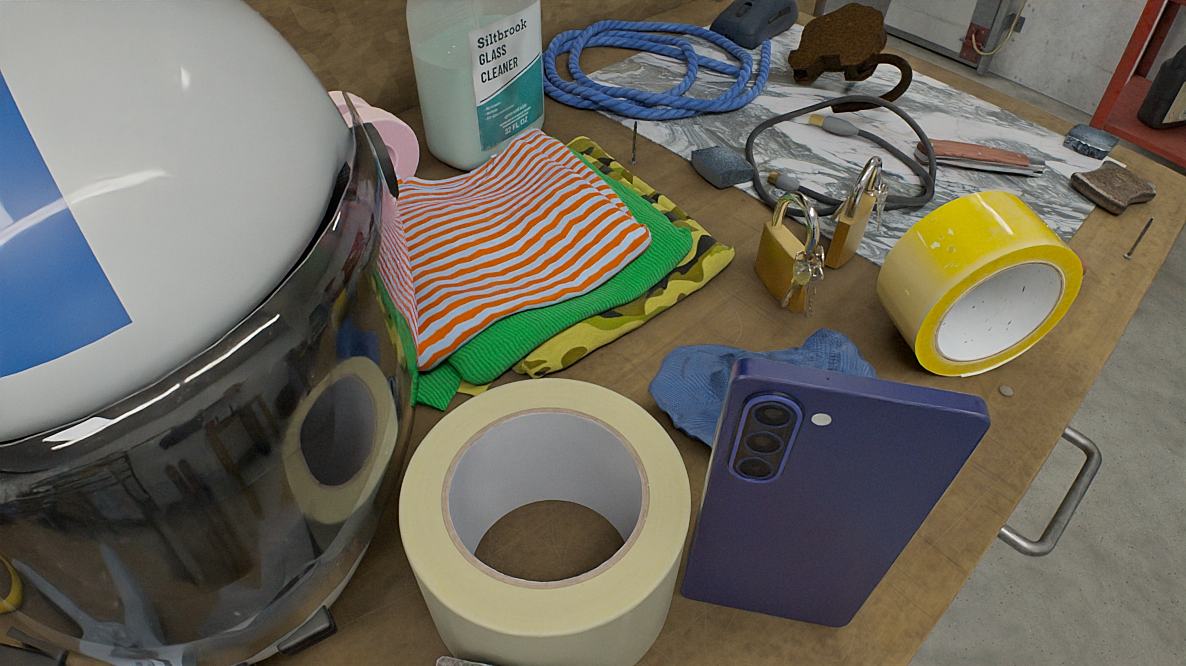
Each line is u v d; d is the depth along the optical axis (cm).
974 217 37.5
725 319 45.7
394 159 52.6
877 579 27.9
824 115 64.5
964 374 42.8
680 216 51.4
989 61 267.9
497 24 49.8
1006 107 67.6
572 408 31.0
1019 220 36.9
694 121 63.1
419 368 39.8
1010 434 39.6
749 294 47.4
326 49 55.8
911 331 39.4
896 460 22.3
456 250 44.7
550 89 65.2
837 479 23.7
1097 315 46.8
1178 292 183.8
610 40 73.2
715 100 63.9
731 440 23.4
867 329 45.4
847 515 25.1
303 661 30.0
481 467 31.2
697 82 68.4
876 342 44.6
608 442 30.8
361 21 56.6
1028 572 126.5
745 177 55.9
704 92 67.0
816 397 21.0
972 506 36.3
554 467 33.9
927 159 58.7
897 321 41.1
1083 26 241.4
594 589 25.3
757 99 66.3
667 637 31.4
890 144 59.9
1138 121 206.9
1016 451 38.8
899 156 59.2
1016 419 40.4
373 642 30.8
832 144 60.9
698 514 27.4
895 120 64.3
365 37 57.7
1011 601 122.5
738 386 21.4
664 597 27.7
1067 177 58.7
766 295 47.4
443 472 28.6
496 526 35.0
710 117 63.7
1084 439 47.3
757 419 22.1
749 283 48.2
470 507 31.8
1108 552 129.0
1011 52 265.8
